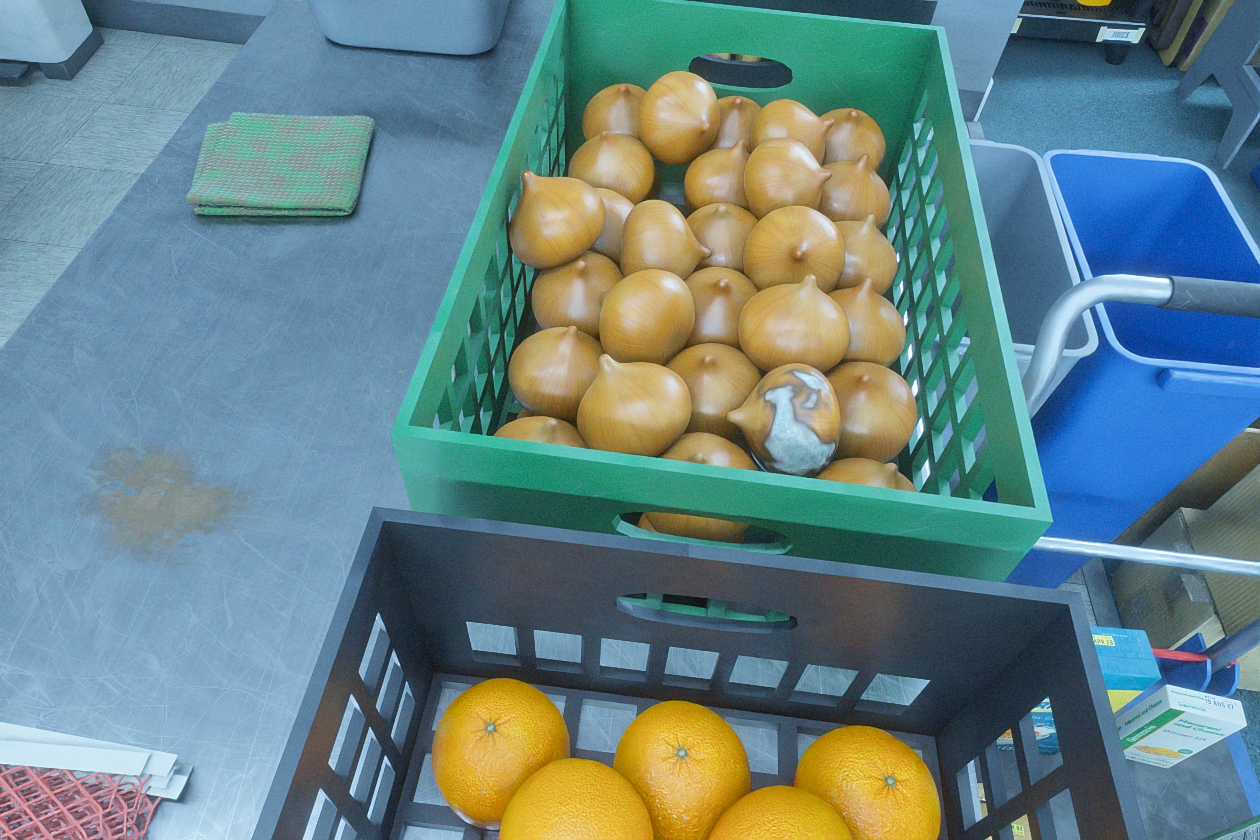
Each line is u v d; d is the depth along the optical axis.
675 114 0.686
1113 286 0.777
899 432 0.538
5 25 2.391
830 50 0.742
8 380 0.675
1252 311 0.775
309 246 0.793
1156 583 1.494
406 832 0.484
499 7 0.992
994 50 2.462
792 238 0.591
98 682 0.529
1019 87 2.776
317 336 0.721
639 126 0.706
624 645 0.560
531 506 0.460
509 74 1.001
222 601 0.566
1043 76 2.826
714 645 0.458
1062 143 2.581
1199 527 1.385
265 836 0.308
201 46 2.682
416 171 0.874
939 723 0.507
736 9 0.725
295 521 0.607
